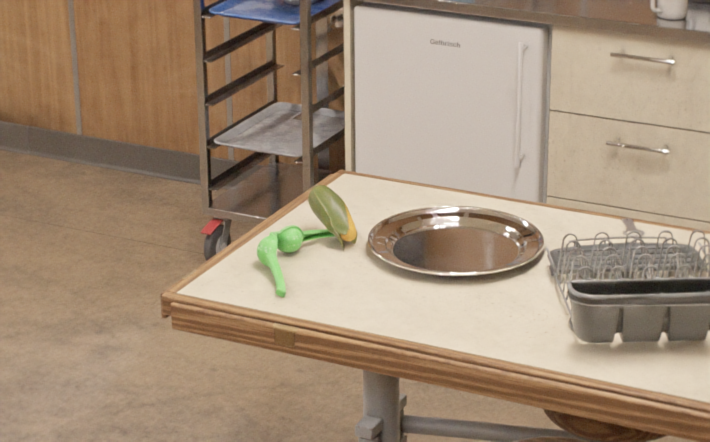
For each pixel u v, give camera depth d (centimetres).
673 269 344.6
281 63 577.4
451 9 477.1
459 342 321.0
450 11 477.6
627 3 473.3
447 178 498.0
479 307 334.7
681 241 363.4
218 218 539.5
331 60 568.9
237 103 590.0
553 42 470.8
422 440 443.2
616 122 470.7
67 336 498.4
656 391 303.5
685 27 452.2
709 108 458.1
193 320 337.2
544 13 465.9
